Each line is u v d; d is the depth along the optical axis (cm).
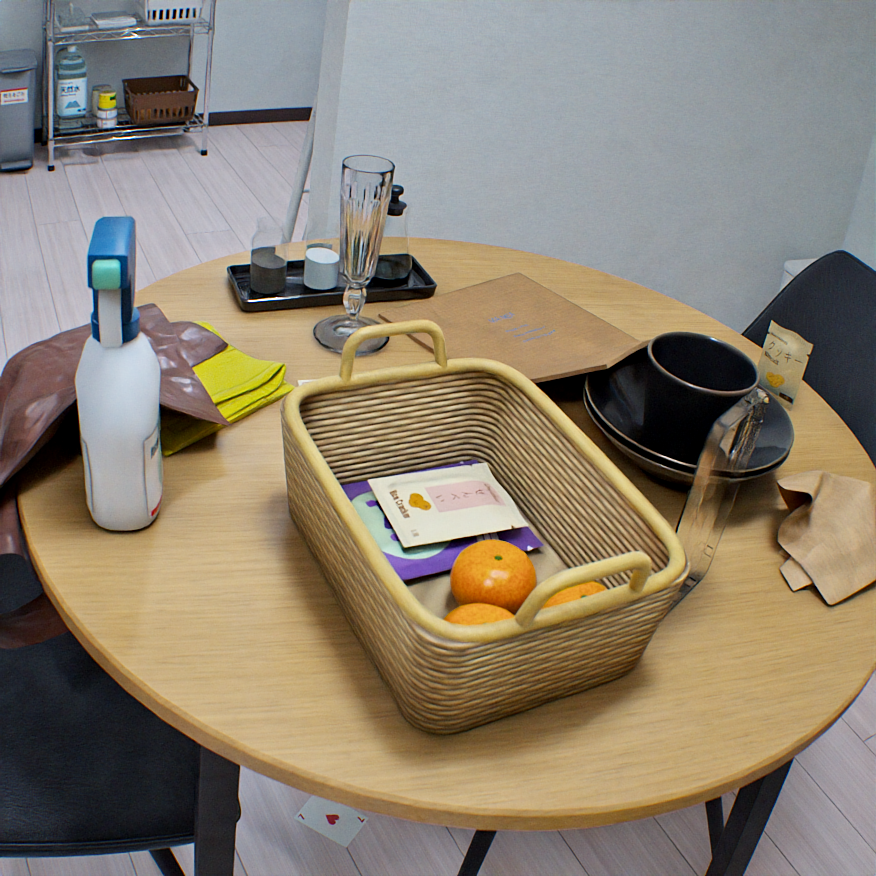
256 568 67.5
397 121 165.9
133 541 67.7
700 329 108.7
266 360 90.4
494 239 189.9
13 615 75.6
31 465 72.8
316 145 170.4
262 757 54.5
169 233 281.6
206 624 62.4
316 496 63.8
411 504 71.2
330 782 53.8
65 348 81.7
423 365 73.5
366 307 101.6
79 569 64.4
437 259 113.9
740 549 76.6
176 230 283.9
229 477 75.4
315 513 65.0
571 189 191.6
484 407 77.5
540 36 168.6
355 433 73.3
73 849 71.4
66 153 331.2
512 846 130.6
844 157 223.8
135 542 67.7
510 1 161.8
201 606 63.6
